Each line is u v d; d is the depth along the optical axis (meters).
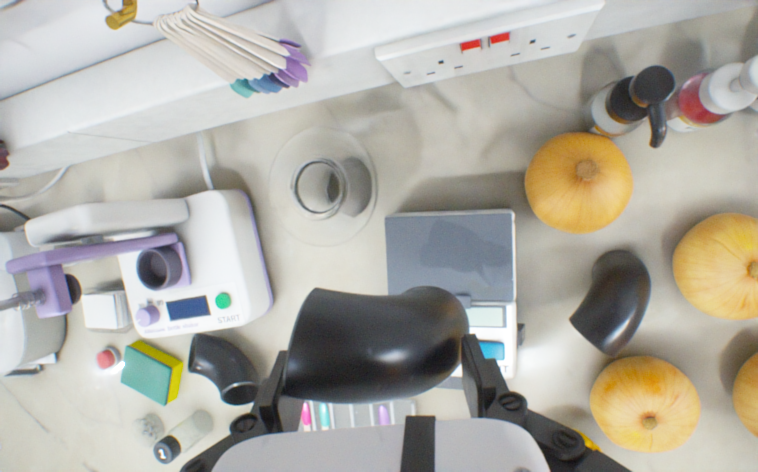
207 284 0.447
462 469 0.109
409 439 0.119
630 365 0.356
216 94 0.324
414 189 0.434
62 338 0.591
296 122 0.463
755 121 0.344
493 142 0.408
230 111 0.379
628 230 0.382
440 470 0.109
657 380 0.339
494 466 0.109
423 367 0.174
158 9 0.274
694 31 0.351
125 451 0.589
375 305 0.176
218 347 0.480
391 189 0.441
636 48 0.365
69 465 0.629
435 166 0.426
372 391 0.166
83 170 0.558
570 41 0.296
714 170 0.357
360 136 0.444
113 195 0.547
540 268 0.407
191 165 0.507
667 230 0.372
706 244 0.322
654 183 0.372
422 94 0.422
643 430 0.340
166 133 0.419
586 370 0.404
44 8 0.247
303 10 0.281
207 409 0.537
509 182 0.407
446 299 0.211
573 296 0.401
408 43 0.273
